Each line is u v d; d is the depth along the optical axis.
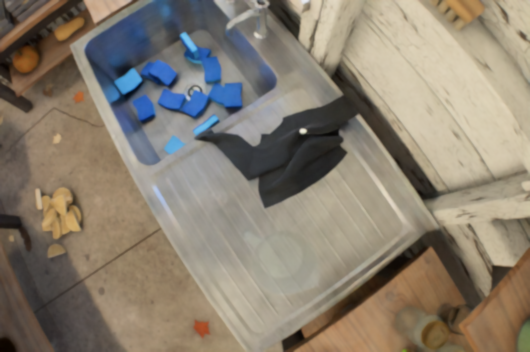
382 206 0.834
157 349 1.539
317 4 0.664
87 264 1.638
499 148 0.540
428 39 0.557
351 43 0.816
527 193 0.421
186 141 1.159
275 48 0.931
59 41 1.747
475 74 0.401
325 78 0.843
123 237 1.677
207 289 0.778
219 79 1.194
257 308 0.775
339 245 0.812
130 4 0.994
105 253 1.655
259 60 0.961
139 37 1.097
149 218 1.703
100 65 1.057
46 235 1.669
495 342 0.396
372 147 0.836
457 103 0.589
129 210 1.711
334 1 0.608
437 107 0.661
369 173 0.853
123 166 1.767
